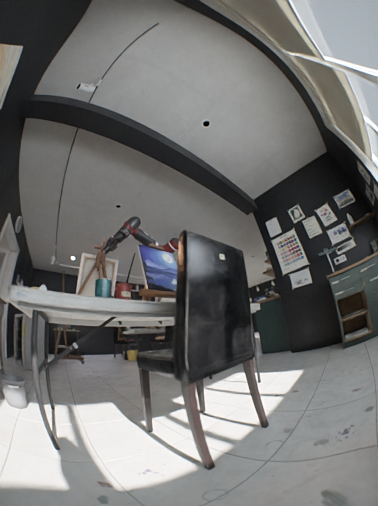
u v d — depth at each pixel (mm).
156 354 692
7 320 2090
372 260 1025
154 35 432
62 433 433
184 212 3114
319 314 1739
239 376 1523
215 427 635
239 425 605
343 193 1583
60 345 3829
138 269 5374
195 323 567
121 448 443
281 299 2230
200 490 160
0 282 2111
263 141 1786
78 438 441
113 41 399
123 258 4558
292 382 964
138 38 442
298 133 1570
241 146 1885
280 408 652
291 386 900
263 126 1573
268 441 389
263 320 2575
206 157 2051
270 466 209
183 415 833
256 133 1682
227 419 701
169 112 1428
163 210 3000
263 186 2585
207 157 2051
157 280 1044
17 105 516
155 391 1366
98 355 4592
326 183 1799
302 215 2123
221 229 3761
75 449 331
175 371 531
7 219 1682
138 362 785
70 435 444
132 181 2304
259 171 2285
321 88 533
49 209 2439
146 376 760
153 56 747
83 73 729
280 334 2284
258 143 1823
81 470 182
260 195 2777
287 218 2325
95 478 160
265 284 8806
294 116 1337
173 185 2482
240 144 1856
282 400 742
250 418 650
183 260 625
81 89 707
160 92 1189
